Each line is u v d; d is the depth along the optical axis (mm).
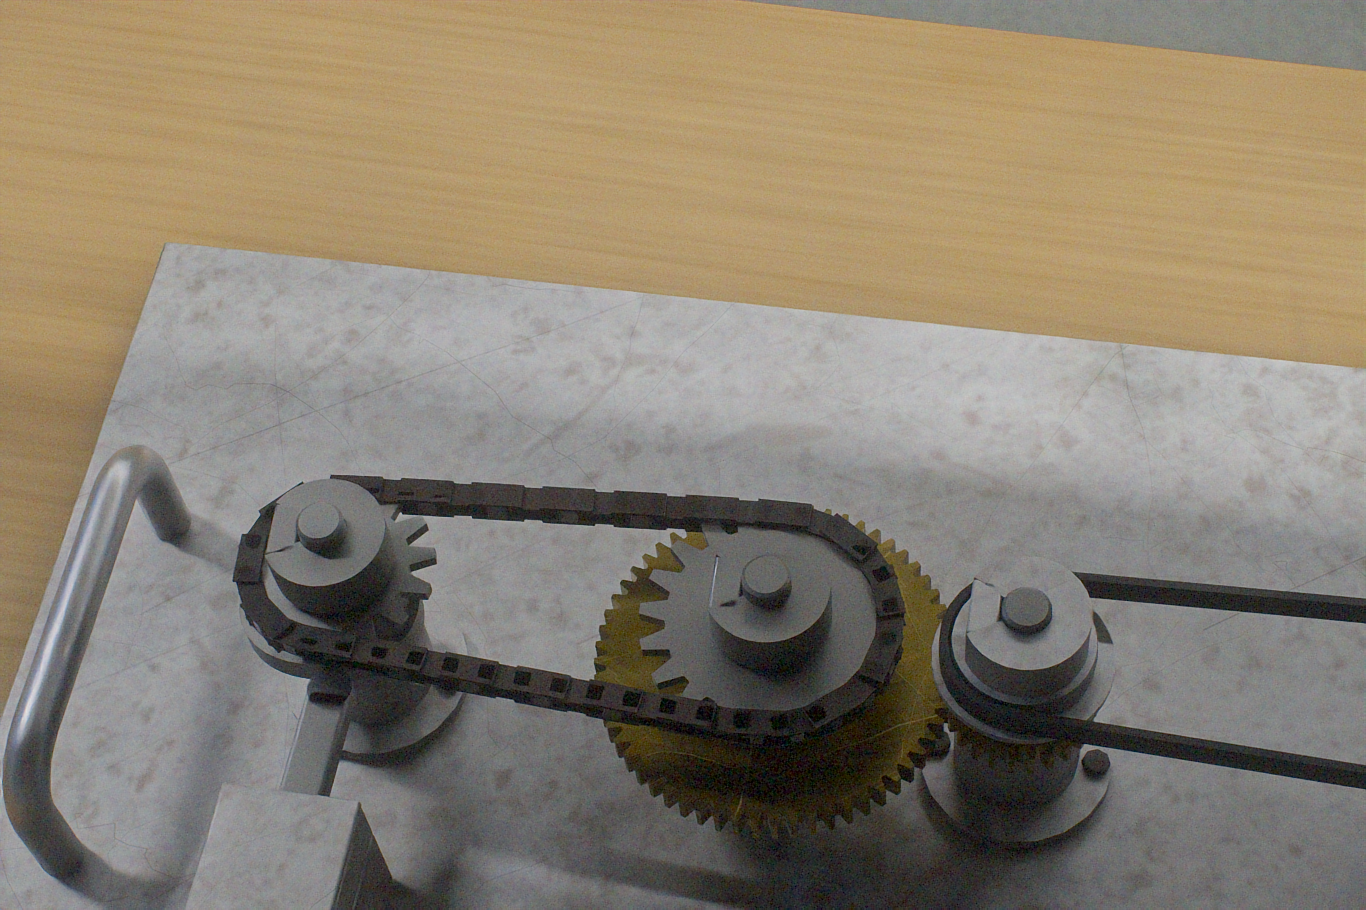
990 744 444
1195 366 514
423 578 503
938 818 469
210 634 500
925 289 543
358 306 536
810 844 469
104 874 476
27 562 525
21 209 571
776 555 436
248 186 570
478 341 530
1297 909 456
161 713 492
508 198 563
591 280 550
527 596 499
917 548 498
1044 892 461
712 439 514
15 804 455
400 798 479
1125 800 468
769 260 549
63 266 562
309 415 524
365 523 445
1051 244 546
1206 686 479
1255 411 508
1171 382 512
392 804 479
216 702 492
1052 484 503
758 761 446
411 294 537
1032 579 428
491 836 474
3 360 551
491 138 572
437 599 500
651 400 519
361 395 525
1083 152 558
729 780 445
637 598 464
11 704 495
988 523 499
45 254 564
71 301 557
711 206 558
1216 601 439
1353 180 549
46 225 568
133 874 476
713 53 579
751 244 552
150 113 582
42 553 526
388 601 450
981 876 463
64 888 475
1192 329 533
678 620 444
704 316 529
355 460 517
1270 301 535
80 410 543
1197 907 457
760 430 514
